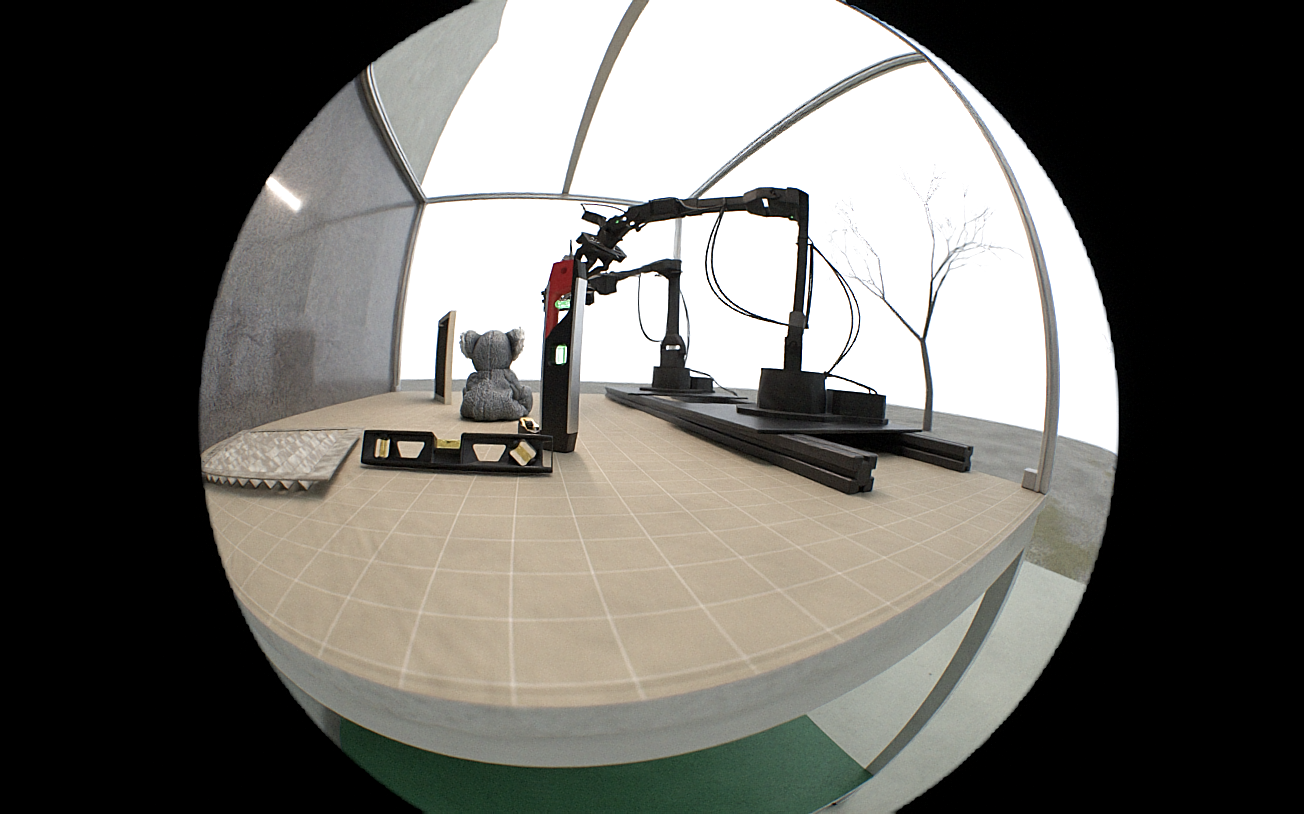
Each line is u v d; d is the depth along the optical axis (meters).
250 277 0.269
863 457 0.361
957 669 0.336
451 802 0.247
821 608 0.165
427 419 0.708
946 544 0.219
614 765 0.531
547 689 0.106
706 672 0.123
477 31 0.758
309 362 0.664
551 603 0.166
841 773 0.418
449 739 0.096
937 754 0.394
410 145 0.992
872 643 0.144
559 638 0.139
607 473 0.418
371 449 0.339
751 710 0.138
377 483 0.290
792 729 0.629
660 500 0.339
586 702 0.102
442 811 0.183
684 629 0.154
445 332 1.043
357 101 0.325
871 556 0.219
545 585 0.182
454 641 0.121
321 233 0.560
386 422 0.630
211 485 0.096
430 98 0.902
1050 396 0.282
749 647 0.139
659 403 0.949
